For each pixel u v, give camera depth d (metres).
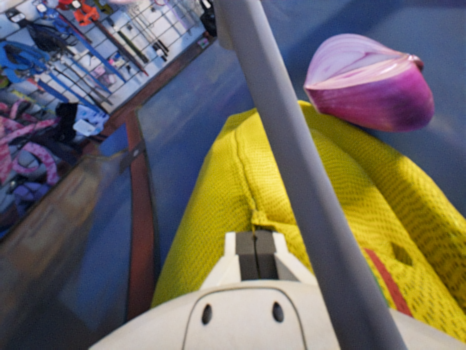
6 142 1.295
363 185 0.171
